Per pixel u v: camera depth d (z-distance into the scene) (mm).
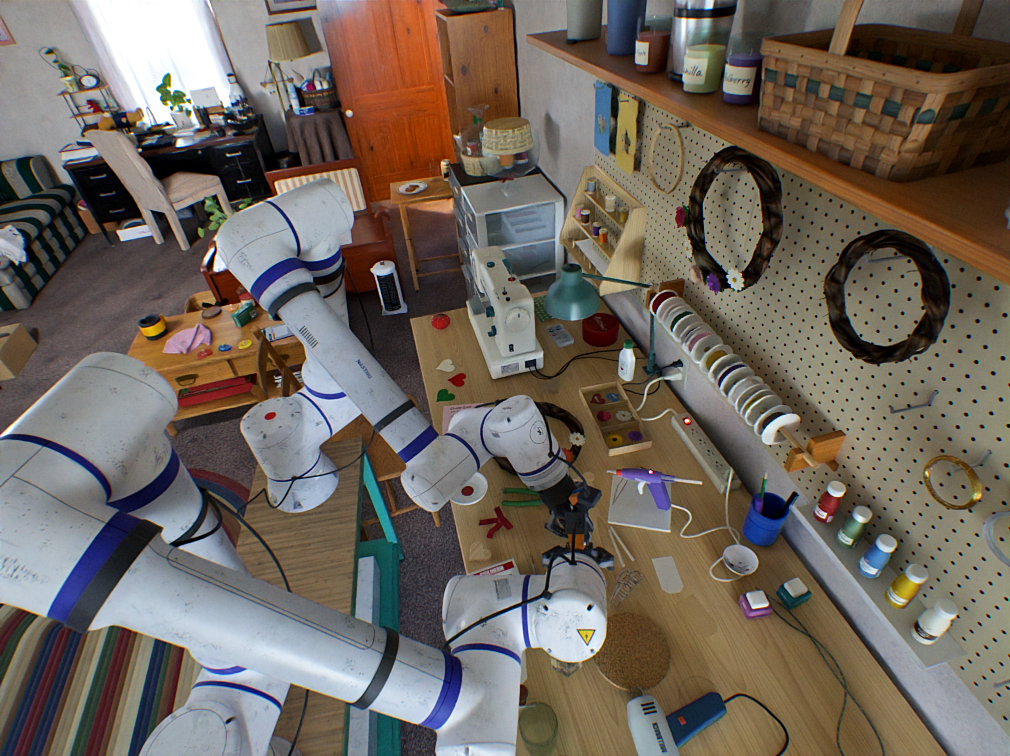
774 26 965
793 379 1098
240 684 909
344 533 1449
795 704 996
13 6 4209
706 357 1213
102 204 4546
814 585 1167
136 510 644
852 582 933
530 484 1041
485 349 1774
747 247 1148
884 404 888
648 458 1475
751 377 1115
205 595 552
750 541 1256
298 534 1458
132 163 4050
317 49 4915
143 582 528
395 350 3238
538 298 2112
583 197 1908
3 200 4496
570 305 1362
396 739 1551
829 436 986
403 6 4170
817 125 654
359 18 4146
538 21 2147
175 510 687
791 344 1080
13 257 3853
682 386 1630
